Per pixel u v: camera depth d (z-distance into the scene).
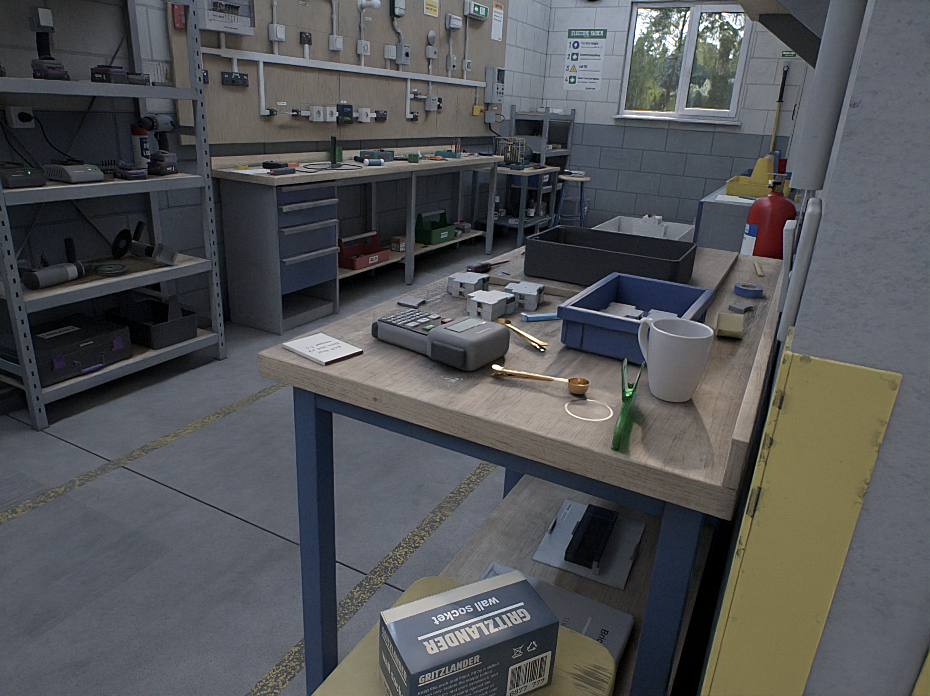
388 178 4.082
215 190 3.397
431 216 5.435
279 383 2.904
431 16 4.756
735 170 6.327
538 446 0.790
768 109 6.051
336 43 3.854
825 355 0.334
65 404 2.605
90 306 2.916
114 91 2.384
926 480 0.328
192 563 1.770
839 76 0.389
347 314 3.888
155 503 2.017
